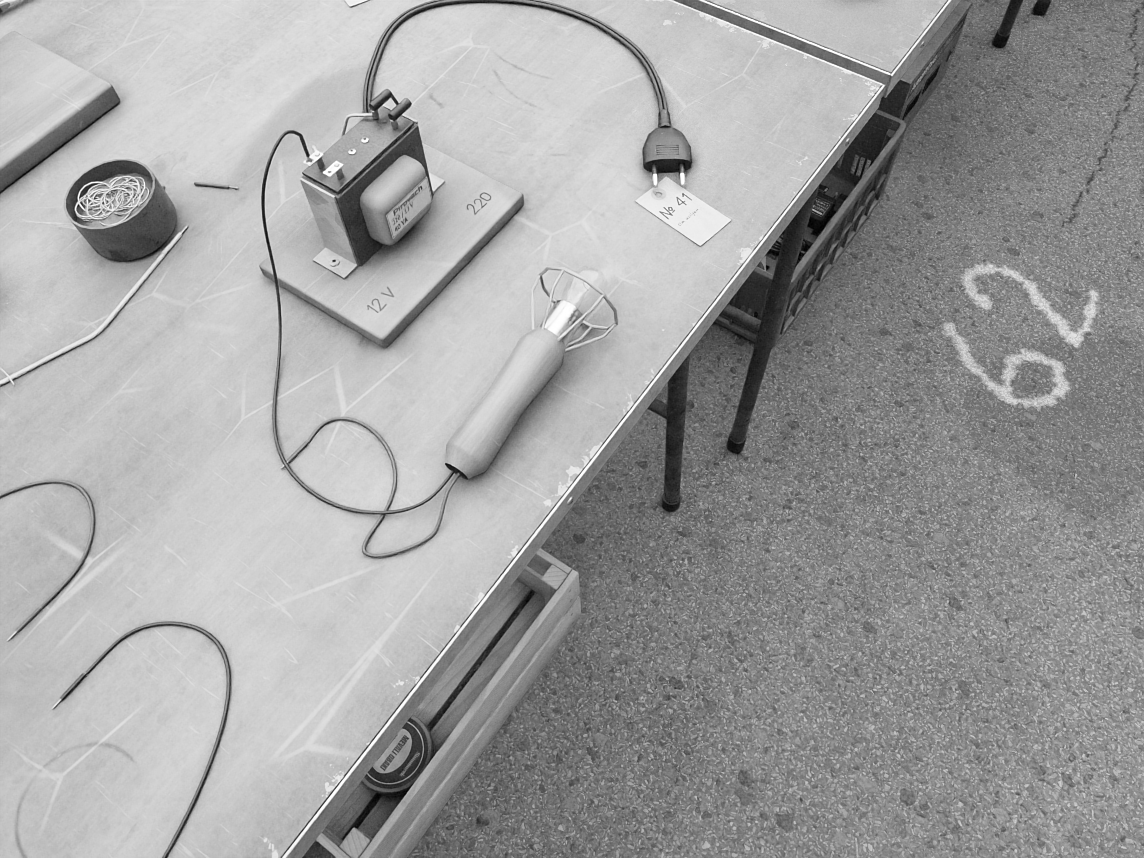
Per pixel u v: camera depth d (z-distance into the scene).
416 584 0.520
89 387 0.594
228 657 0.502
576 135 0.694
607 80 0.724
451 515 0.540
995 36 1.818
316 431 0.570
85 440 0.574
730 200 0.657
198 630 0.508
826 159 0.674
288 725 0.483
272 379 0.592
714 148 0.683
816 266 1.438
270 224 0.659
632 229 0.646
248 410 0.581
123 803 0.466
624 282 0.623
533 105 0.712
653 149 0.666
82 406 0.587
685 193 0.660
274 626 0.510
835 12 0.756
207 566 0.529
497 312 0.613
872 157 1.575
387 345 0.599
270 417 0.578
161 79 0.741
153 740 0.481
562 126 0.700
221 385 0.591
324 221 0.599
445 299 0.620
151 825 0.460
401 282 0.613
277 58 0.749
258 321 0.616
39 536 0.542
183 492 0.554
